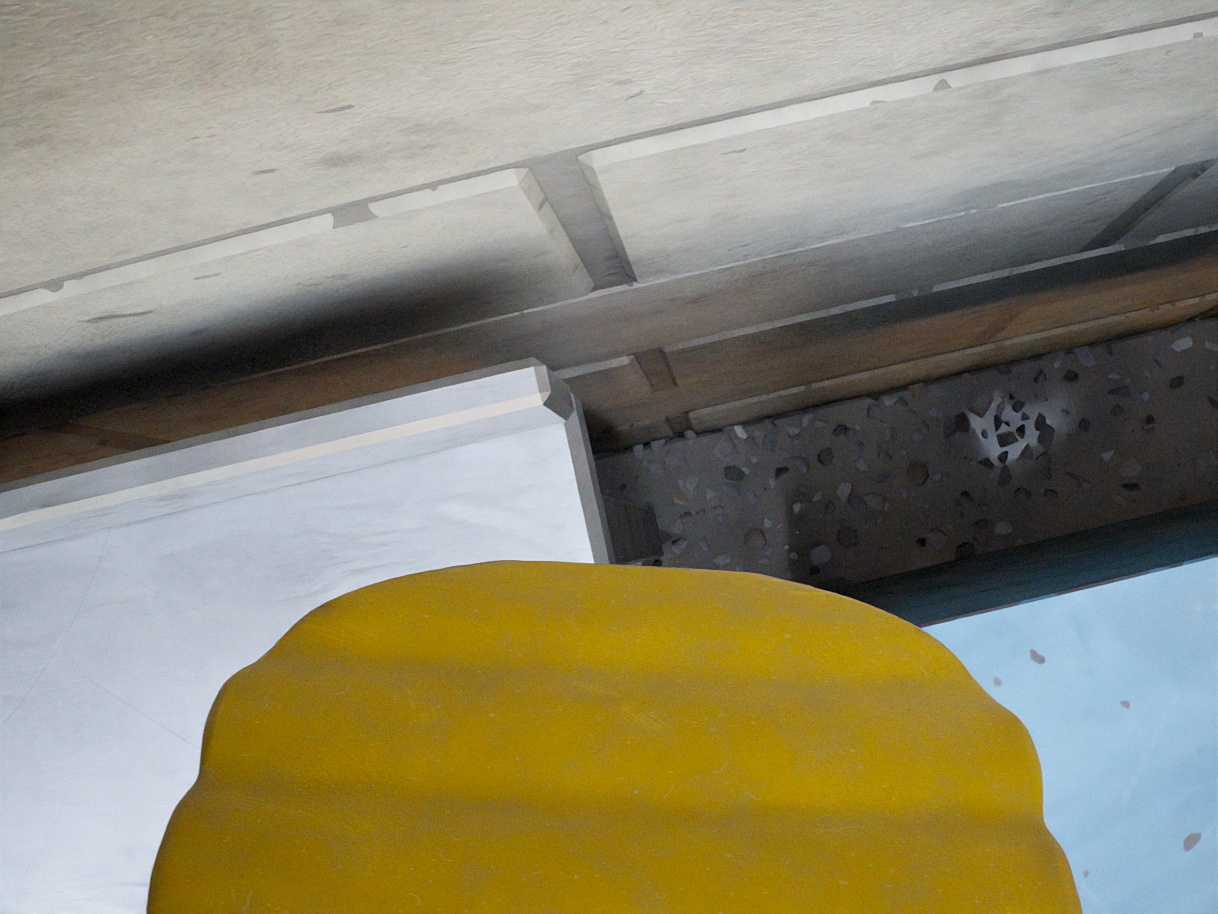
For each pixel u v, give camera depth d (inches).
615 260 21.30
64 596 20.47
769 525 54.51
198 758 20.28
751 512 54.57
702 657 8.10
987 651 18.16
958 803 7.21
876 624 8.34
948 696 7.90
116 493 17.69
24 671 20.46
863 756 7.41
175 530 20.42
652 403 41.82
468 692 7.69
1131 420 53.87
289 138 12.52
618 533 35.45
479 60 11.72
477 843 6.77
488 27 11.06
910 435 54.38
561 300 22.63
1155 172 22.99
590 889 6.57
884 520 54.31
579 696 7.71
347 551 20.28
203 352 20.34
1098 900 17.97
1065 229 26.76
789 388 46.77
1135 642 18.07
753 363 36.86
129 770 20.33
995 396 54.28
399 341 23.50
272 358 21.96
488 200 15.87
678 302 25.63
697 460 54.75
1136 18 14.28
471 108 12.87
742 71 13.50
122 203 13.15
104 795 20.33
